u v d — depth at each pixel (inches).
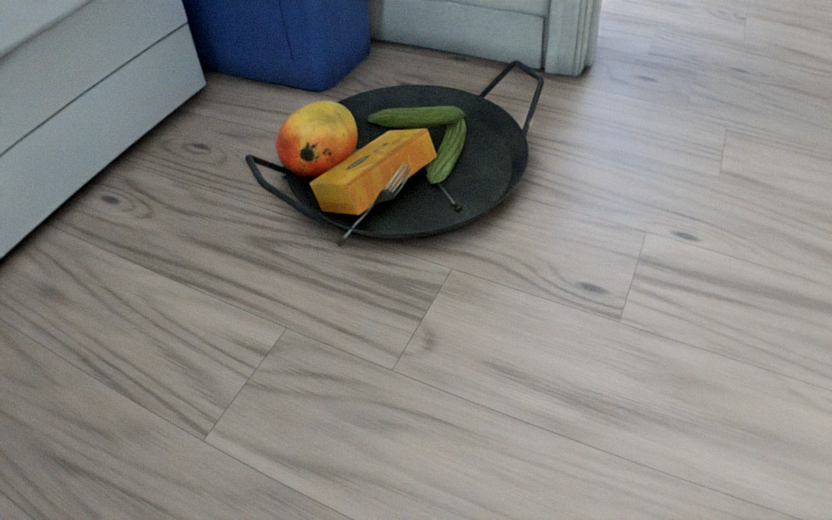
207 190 38.46
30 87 32.63
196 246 34.86
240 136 42.51
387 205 36.18
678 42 49.10
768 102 42.26
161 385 28.24
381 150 35.30
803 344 27.48
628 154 38.49
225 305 31.57
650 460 24.21
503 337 29.14
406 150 34.98
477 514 23.22
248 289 32.27
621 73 45.68
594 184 36.58
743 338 28.04
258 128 43.06
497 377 27.61
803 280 30.26
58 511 23.79
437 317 30.24
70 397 27.92
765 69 45.67
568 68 45.34
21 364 29.43
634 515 22.65
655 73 45.54
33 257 35.16
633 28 51.11
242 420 26.75
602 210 34.93
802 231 32.79
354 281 32.23
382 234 33.00
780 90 43.40
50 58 33.26
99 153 39.04
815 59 46.81
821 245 31.93
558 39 43.86
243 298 31.84
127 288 32.84
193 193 38.35
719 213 34.21
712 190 35.65
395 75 47.03
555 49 44.47
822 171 36.45
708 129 40.08
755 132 39.66
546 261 32.40
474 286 31.49
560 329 29.25
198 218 36.59
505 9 44.66
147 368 28.97
